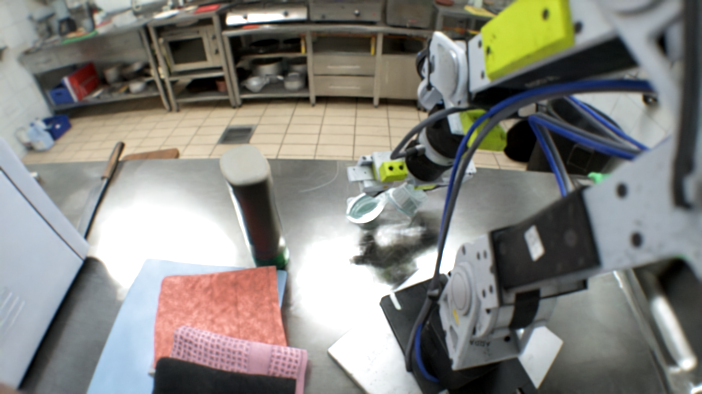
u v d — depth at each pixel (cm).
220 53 208.7
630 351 33.1
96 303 38.3
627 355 32.7
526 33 13.4
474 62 20.8
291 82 232.6
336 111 240.3
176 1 225.0
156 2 223.3
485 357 25.9
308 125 225.9
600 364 32.5
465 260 25.4
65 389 28.7
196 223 50.2
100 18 216.2
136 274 42.4
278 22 207.4
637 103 119.4
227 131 222.8
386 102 252.5
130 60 266.5
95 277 41.4
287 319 39.1
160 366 28.0
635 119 122.1
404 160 40.8
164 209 52.4
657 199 7.7
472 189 56.6
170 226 49.6
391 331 36.6
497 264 18.7
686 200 6.2
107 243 46.4
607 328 36.1
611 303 38.8
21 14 183.0
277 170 59.7
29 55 189.7
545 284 14.4
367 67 218.2
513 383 30.2
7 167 26.9
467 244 24.9
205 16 185.2
